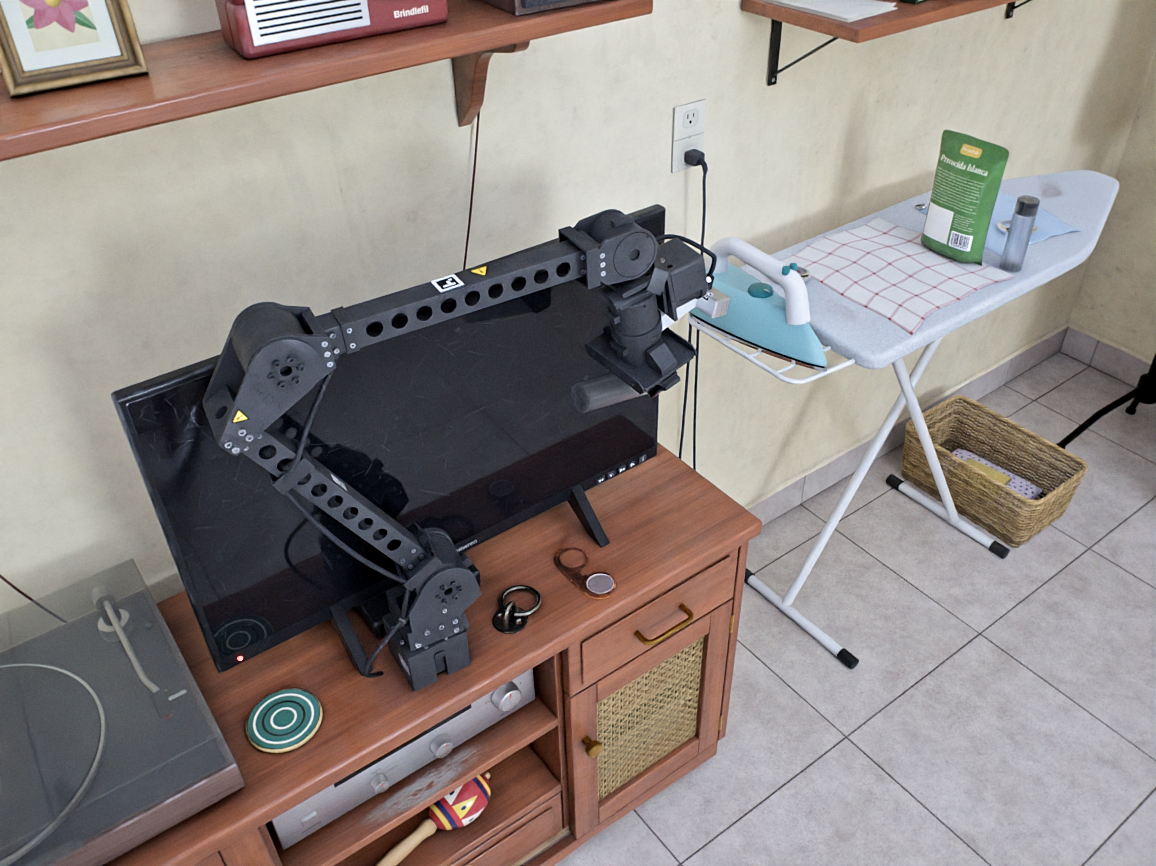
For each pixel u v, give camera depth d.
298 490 1.033
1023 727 1.959
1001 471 2.523
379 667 1.291
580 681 1.436
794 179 1.872
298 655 1.309
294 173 1.258
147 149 1.134
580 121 1.496
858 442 2.545
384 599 1.341
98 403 1.249
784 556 2.363
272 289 1.320
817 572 2.318
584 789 1.611
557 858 1.681
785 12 1.500
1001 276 1.701
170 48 1.042
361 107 1.270
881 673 2.076
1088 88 2.384
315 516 1.195
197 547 1.111
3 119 0.872
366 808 1.376
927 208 1.928
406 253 1.422
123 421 0.983
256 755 1.185
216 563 1.139
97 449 1.279
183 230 1.207
